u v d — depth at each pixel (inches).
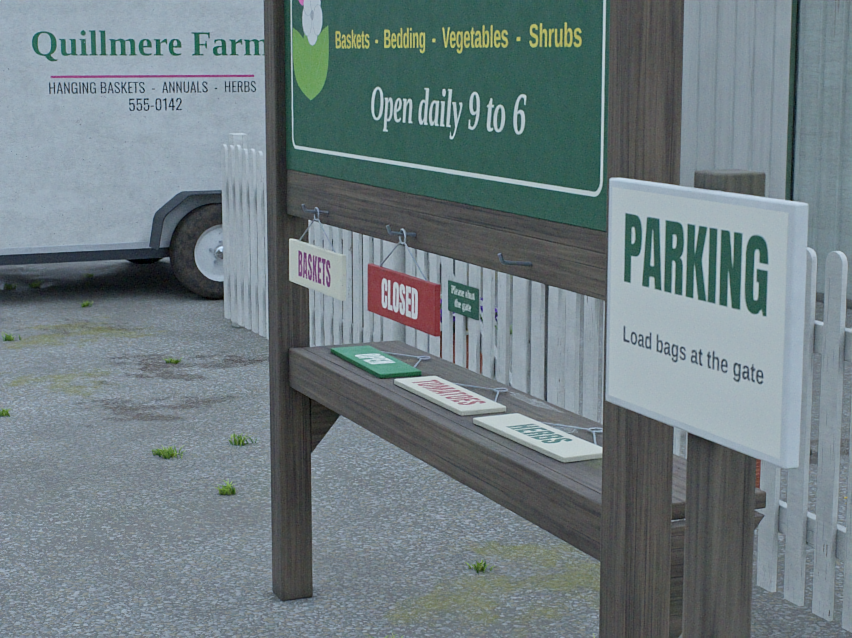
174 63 426.60
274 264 189.35
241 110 435.61
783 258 67.01
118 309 416.55
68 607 192.70
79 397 310.15
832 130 420.76
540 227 130.69
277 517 194.36
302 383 186.55
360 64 163.90
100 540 219.18
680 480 131.44
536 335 241.72
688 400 74.28
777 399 68.01
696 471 75.40
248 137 437.46
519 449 141.71
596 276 122.82
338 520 228.58
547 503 132.53
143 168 427.35
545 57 127.98
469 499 239.34
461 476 147.74
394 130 156.90
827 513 180.30
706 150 468.95
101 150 422.30
